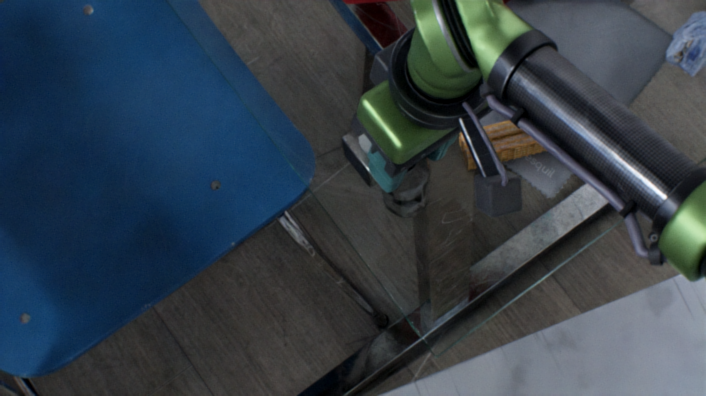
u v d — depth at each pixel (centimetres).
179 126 144.2
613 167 73.3
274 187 140.0
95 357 182.5
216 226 139.4
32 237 141.3
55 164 144.2
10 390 131.6
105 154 144.2
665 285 124.9
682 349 122.9
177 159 142.9
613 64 111.2
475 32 77.7
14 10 149.6
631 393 121.8
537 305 180.8
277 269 184.9
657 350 123.0
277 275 184.7
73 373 182.0
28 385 137.7
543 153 109.0
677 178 71.5
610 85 110.6
